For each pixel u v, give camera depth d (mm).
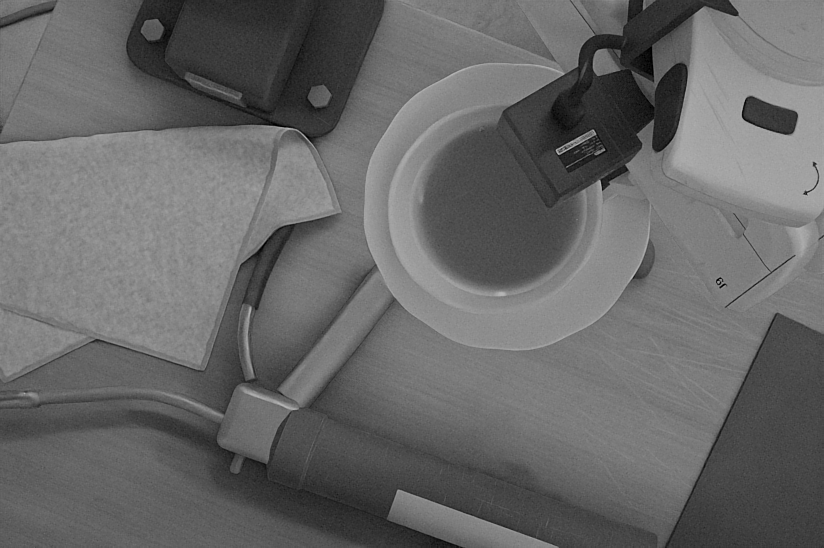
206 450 1005
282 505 1003
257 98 958
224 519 1002
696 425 1008
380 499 952
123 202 1014
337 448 953
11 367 1007
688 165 477
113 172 1015
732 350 1011
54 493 1003
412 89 1023
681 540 999
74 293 1010
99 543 1001
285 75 990
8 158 1010
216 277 1011
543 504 960
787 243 545
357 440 961
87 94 1022
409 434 1007
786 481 1002
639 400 1009
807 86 488
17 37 1935
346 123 1021
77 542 1001
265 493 1003
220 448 1005
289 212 1002
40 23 1937
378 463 952
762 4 461
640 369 1010
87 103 1021
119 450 1005
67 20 1025
